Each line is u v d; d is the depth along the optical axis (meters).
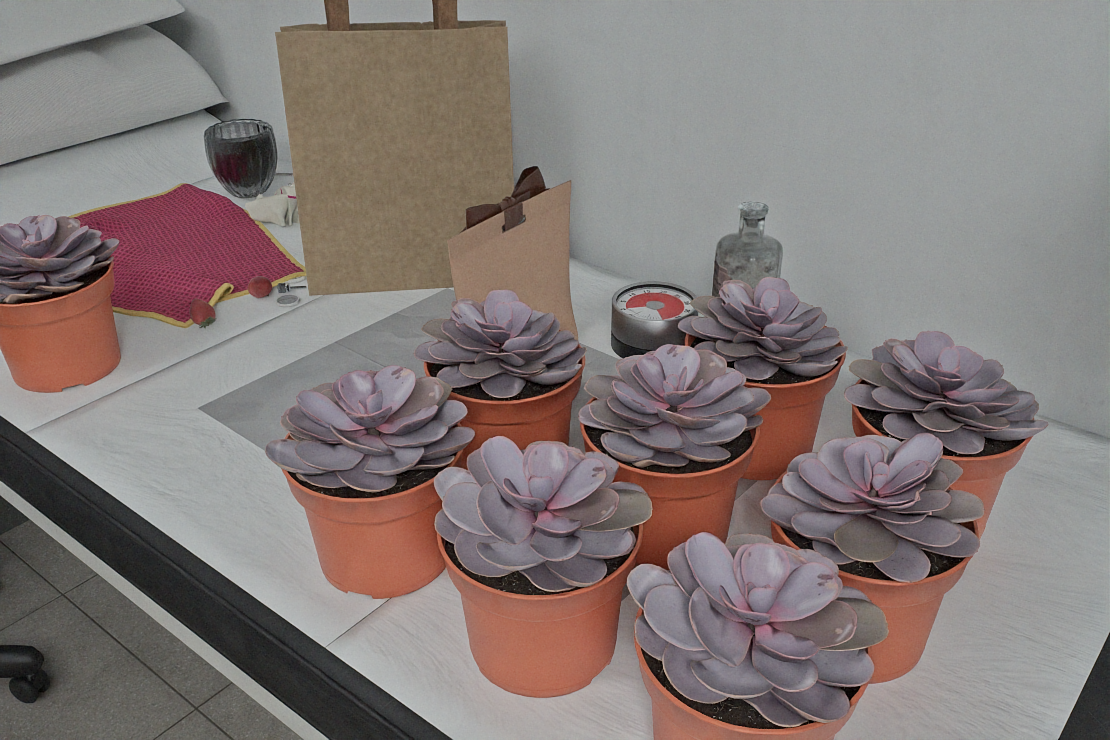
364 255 1.045
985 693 0.609
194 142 1.403
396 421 0.662
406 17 1.177
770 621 0.517
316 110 0.981
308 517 0.669
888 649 0.598
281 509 0.762
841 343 0.774
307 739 0.745
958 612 0.666
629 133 1.044
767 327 0.733
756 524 0.743
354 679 0.628
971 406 0.654
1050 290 0.839
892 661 0.606
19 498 0.959
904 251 0.906
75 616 1.725
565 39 1.046
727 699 0.502
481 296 0.880
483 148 1.014
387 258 1.049
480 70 0.983
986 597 0.678
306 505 0.641
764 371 0.737
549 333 0.778
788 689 0.466
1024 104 0.792
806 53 0.887
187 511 0.760
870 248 0.926
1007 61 0.787
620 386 0.662
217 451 0.825
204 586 0.704
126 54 1.338
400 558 0.663
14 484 0.872
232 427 0.853
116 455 0.821
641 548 0.689
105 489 0.784
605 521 0.584
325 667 0.639
